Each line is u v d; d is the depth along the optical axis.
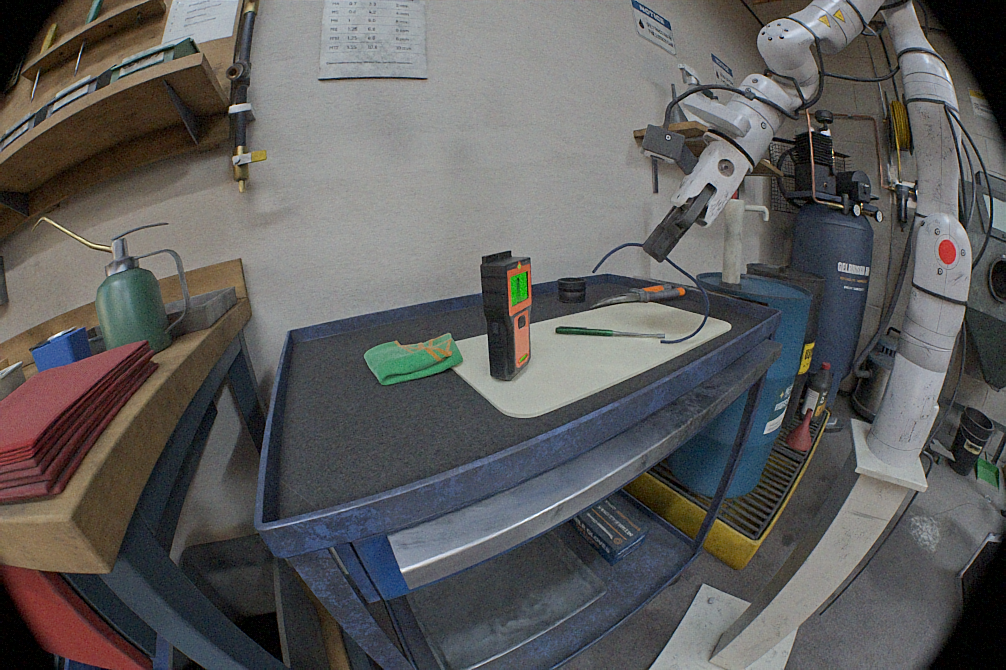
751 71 1.178
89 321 0.322
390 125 0.560
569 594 0.680
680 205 0.333
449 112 0.605
